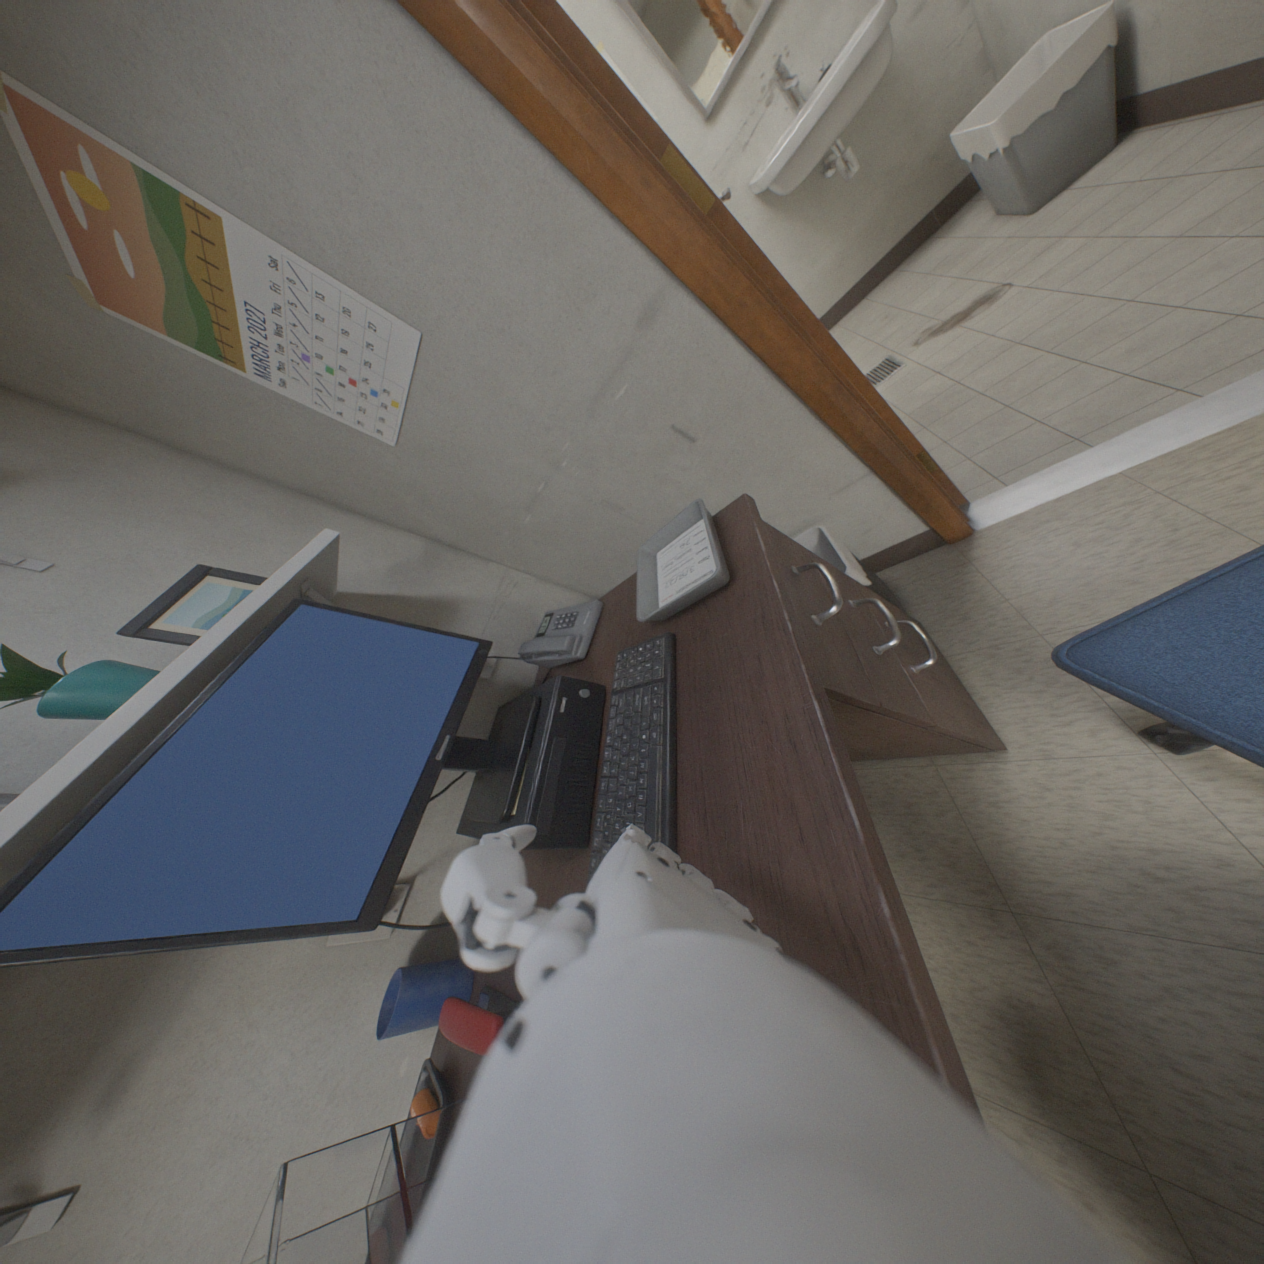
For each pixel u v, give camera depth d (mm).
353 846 415
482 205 455
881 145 1476
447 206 456
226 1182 399
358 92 385
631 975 58
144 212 468
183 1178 388
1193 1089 443
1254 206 799
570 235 476
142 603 621
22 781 464
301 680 483
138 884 331
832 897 239
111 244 496
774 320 544
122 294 545
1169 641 345
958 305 1356
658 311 546
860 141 1469
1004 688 752
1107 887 553
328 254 500
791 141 1286
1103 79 1031
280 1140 430
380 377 641
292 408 699
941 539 968
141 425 741
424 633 607
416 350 601
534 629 1069
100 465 695
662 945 64
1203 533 640
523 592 1125
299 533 837
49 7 348
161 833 354
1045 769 657
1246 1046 432
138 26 355
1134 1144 455
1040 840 624
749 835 303
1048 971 559
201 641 445
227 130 409
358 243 489
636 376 629
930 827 742
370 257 501
